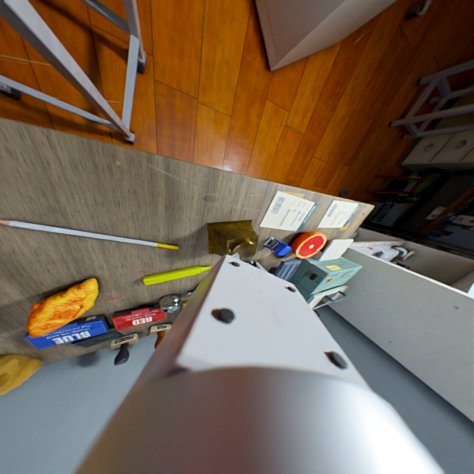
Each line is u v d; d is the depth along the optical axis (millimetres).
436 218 1482
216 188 241
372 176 1725
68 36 516
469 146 1321
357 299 571
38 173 154
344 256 608
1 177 146
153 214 226
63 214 183
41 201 168
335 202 393
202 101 754
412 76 1146
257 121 908
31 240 186
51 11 480
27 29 153
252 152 1009
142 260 267
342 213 441
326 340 59
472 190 1306
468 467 309
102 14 428
